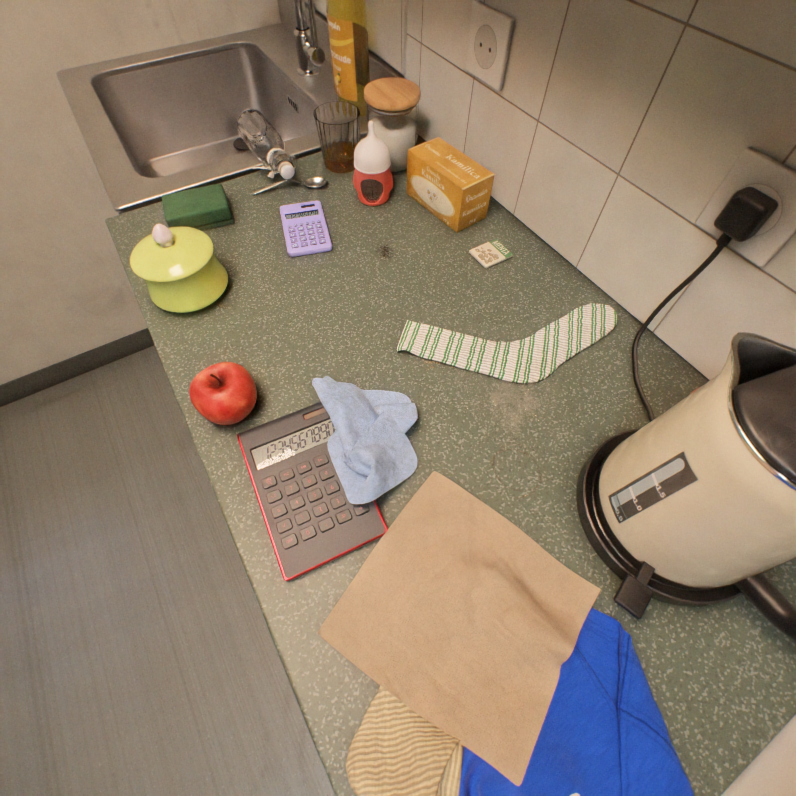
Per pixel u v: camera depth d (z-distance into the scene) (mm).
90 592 1247
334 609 417
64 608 1225
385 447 481
